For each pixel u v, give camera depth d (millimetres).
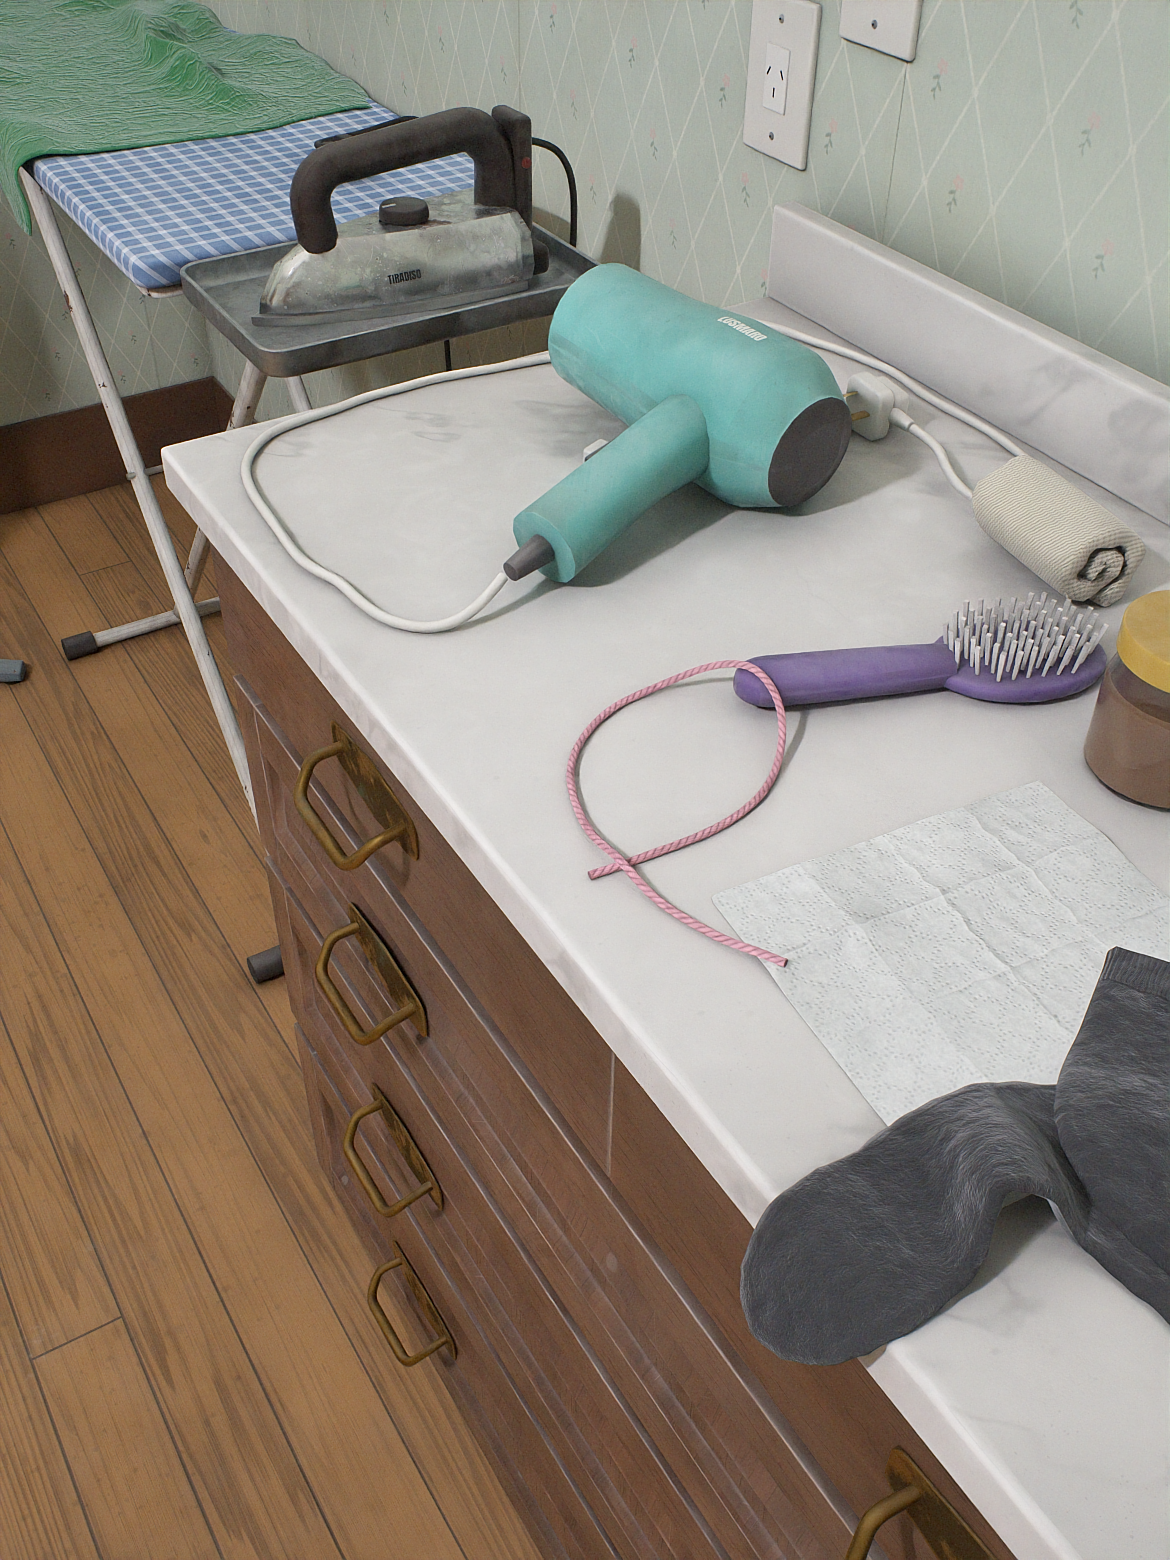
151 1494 1298
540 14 1345
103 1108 1618
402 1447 1334
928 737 718
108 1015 1719
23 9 1801
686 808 677
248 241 1214
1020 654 720
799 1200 512
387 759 736
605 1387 829
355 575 824
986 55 924
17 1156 1568
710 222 1231
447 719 726
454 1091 906
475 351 1696
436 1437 1341
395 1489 1304
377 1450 1331
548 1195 803
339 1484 1307
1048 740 717
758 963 604
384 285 1145
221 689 1749
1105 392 879
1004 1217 514
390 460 926
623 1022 584
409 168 1350
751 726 724
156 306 2522
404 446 940
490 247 1166
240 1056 1675
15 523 2562
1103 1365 472
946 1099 539
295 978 1203
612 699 739
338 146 1094
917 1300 482
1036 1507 437
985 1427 456
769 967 599
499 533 860
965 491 879
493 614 796
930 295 977
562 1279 830
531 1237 856
